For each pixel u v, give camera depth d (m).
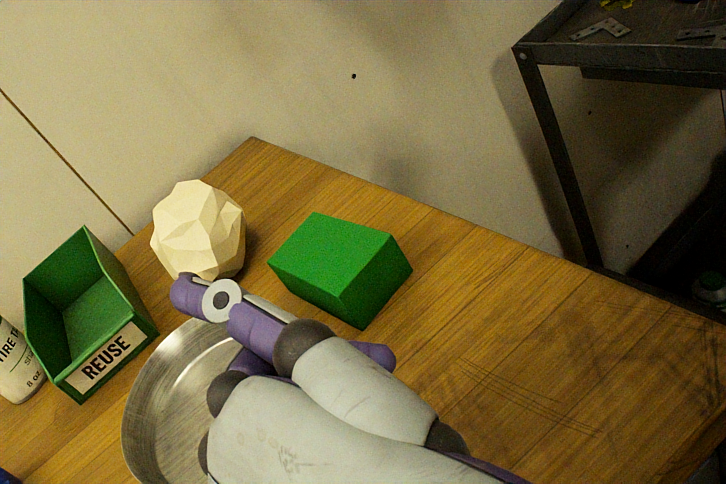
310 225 0.401
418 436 0.131
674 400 0.205
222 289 0.199
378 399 0.140
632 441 0.205
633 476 0.196
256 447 0.147
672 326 0.227
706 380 0.203
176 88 0.681
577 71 0.897
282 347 0.170
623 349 0.234
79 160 0.669
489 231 0.338
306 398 0.150
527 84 0.775
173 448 0.348
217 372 0.379
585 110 0.931
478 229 0.345
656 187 1.072
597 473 0.205
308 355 0.161
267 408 0.151
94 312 0.593
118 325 0.463
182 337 0.400
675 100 1.011
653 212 1.094
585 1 0.760
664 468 0.192
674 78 0.661
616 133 0.978
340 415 0.141
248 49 0.695
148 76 0.665
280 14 0.695
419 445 0.130
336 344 0.162
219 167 0.694
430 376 0.288
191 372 0.396
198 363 0.399
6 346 0.526
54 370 0.481
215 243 0.441
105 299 0.600
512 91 0.861
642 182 1.050
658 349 0.224
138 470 0.321
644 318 0.237
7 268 0.680
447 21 0.780
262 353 0.179
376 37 0.750
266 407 0.152
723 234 1.028
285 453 0.140
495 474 0.118
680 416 0.200
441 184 0.870
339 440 0.134
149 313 0.526
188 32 0.664
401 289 0.348
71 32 0.620
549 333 0.263
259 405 0.153
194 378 0.389
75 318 0.611
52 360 0.496
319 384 0.151
